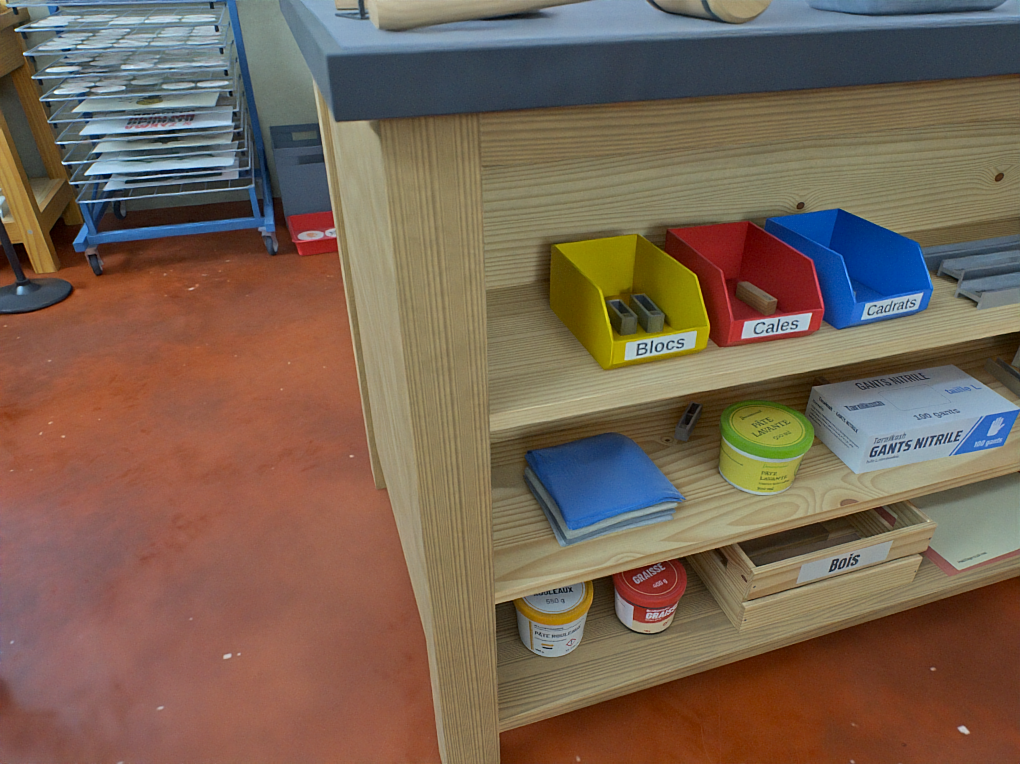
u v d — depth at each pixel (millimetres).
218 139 2390
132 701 1054
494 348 725
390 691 1067
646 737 1004
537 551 801
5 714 1036
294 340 1997
